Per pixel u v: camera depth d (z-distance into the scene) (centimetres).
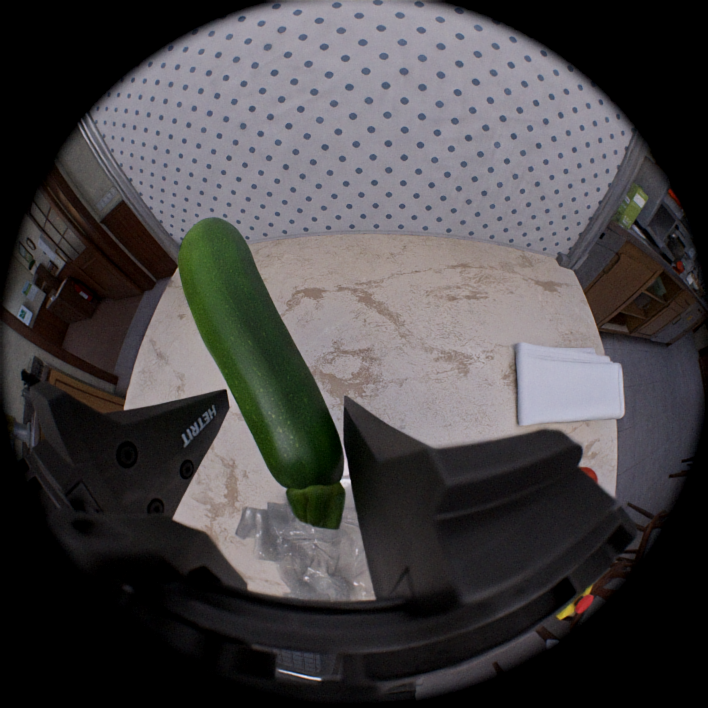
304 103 19.6
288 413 7.5
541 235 35.3
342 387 32.7
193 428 6.6
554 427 25.8
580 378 23.4
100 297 196.1
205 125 19.6
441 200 35.2
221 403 8.7
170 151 21.9
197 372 36.2
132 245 125.1
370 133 24.7
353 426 6.5
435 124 21.4
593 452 22.1
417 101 18.3
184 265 9.8
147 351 40.2
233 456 29.6
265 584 20.2
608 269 52.8
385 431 5.7
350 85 16.8
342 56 11.9
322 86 16.9
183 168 26.7
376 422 6.4
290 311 39.1
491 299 36.3
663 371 74.2
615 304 69.0
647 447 58.1
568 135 12.9
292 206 39.6
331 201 38.4
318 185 35.0
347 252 43.8
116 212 87.1
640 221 31.1
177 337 40.3
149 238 123.4
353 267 41.9
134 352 141.0
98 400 79.3
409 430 29.3
